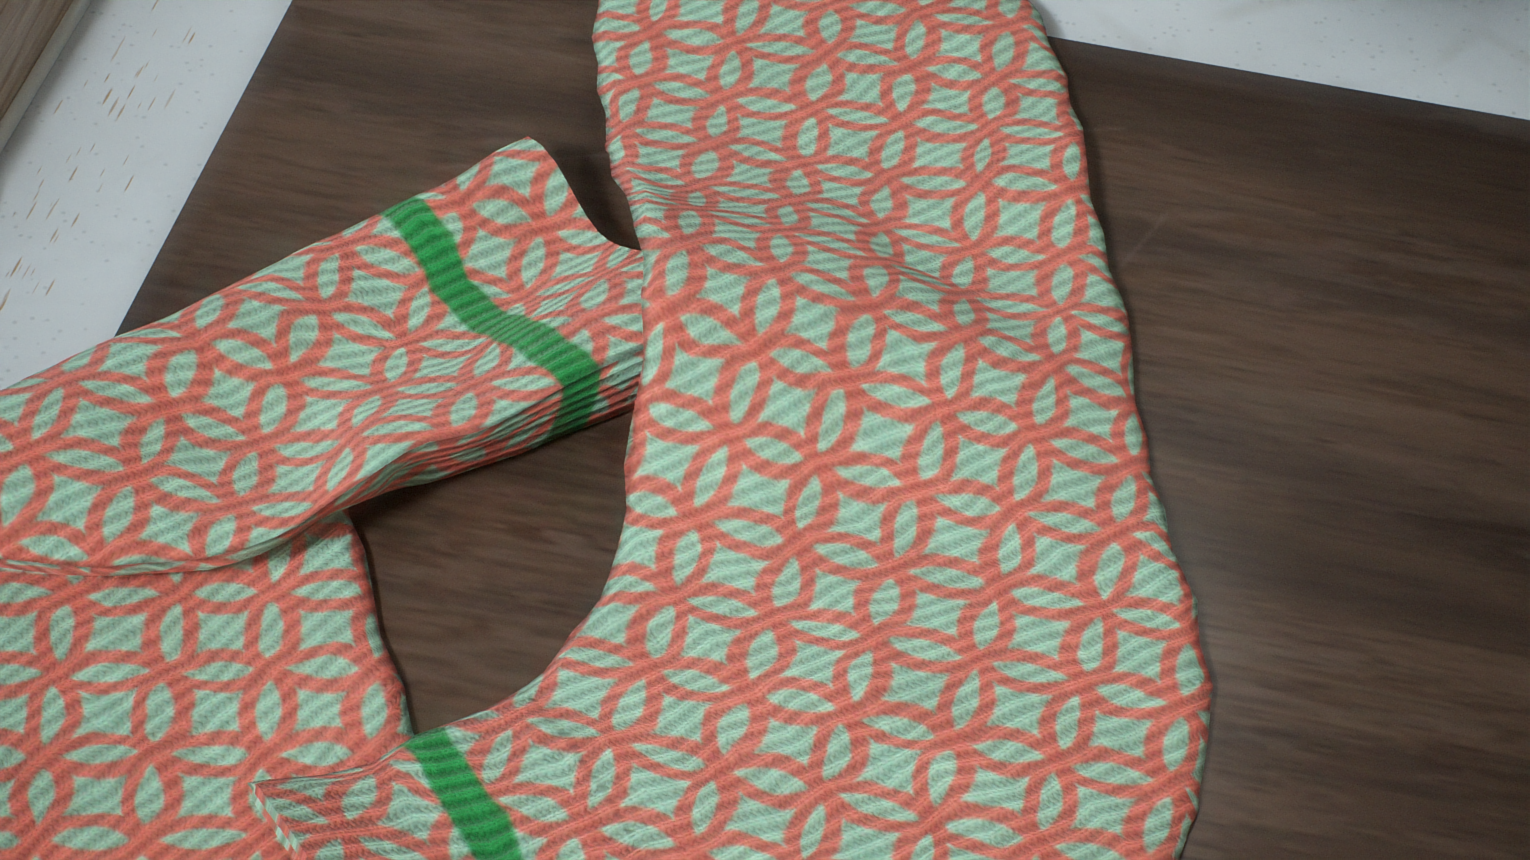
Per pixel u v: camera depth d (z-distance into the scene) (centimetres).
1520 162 53.1
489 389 46.5
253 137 52.2
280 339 47.3
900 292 48.7
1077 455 47.5
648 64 53.3
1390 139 53.4
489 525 46.7
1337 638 46.0
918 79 53.4
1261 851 43.4
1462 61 55.5
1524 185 52.7
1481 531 47.5
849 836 42.8
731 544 46.1
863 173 51.8
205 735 43.5
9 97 52.7
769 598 45.6
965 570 46.1
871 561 46.2
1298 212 52.1
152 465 45.2
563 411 47.0
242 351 46.9
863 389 47.5
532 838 42.5
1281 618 46.2
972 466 47.2
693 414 46.9
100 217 51.4
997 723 44.3
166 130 52.8
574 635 45.1
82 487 44.7
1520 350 50.1
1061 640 45.3
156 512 44.7
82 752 43.2
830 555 46.2
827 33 54.1
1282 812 43.8
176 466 45.4
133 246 51.0
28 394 45.8
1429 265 51.3
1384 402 49.2
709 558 46.0
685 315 47.2
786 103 52.9
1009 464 47.3
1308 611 46.3
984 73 53.6
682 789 43.2
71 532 44.3
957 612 45.6
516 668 44.9
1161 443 48.4
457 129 52.6
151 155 52.4
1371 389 49.4
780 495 46.7
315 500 45.0
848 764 43.6
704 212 49.3
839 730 44.0
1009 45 54.1
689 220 48.7
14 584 45.2
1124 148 52.9
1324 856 43.3
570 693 44.3
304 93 53.0
